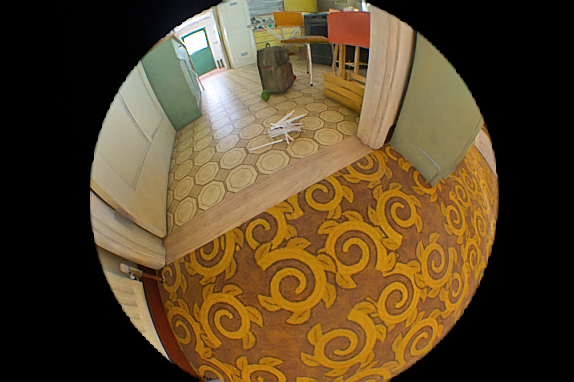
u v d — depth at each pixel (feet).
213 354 0.788
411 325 0.780
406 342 0.676
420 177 1.676
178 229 1.612
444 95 0.765
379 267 1.205
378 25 0.615
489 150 1.965
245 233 1.535
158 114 2.230
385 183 1.685
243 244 1.473
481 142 2.196
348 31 1.821
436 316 0.712
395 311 0.929
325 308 1.082
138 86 1.209
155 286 1.127
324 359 0.781
